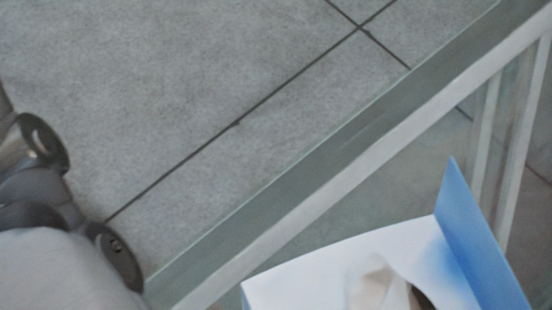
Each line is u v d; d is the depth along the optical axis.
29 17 2.097
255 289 0.704
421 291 0.697
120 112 2.012
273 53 2.058
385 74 2.037
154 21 2.089
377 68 2.042
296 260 0.707
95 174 1.963
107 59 2.057
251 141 1.985
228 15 2.093
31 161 0.376
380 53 2.055
